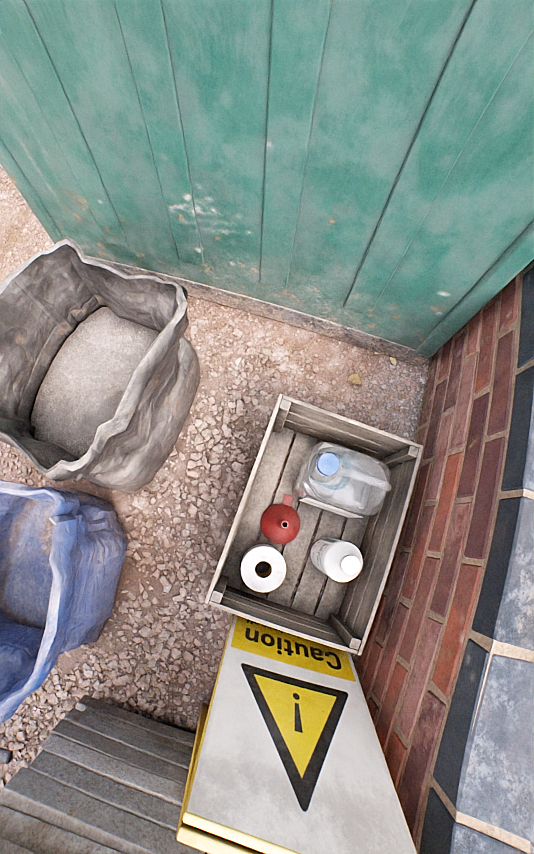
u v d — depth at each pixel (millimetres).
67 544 593
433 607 665
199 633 948
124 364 904
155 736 782
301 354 1133
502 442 618
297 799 421
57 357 910
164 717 894
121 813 543
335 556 784
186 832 363
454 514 713
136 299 783
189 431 1073
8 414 778
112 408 882
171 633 950
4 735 869
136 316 860
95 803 544
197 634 951
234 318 1155
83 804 535
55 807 515
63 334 901
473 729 445
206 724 510
